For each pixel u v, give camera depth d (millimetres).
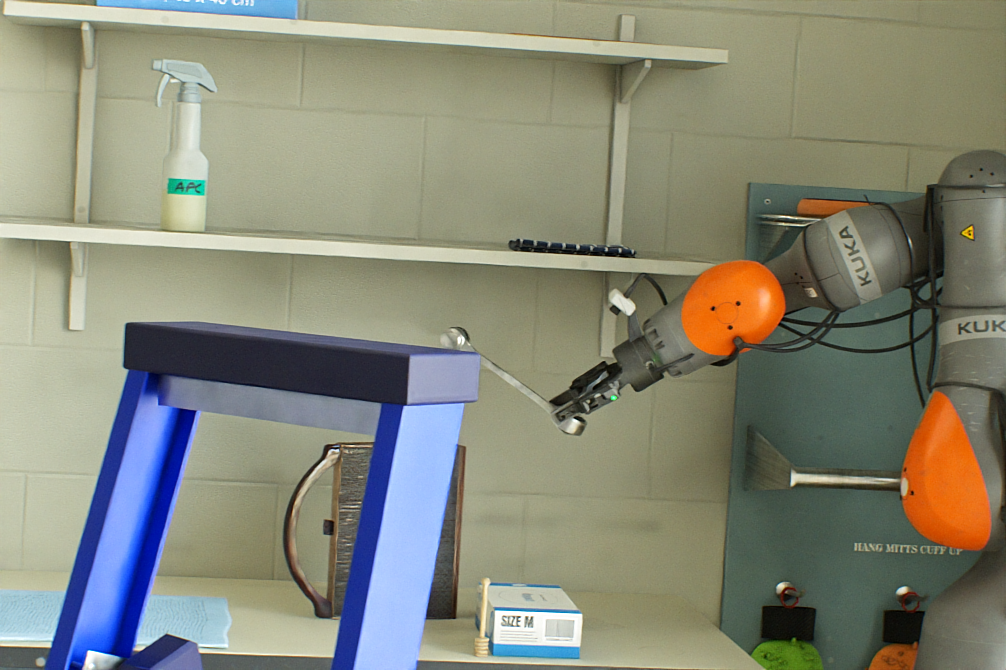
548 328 3952
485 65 3910
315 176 3886
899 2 3990
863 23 3985
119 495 2506
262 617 3574
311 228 3891
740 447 3987
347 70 3882
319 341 2366
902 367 4013
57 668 2449
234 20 3614
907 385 4016
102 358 3863
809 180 3991
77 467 3870
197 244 3629
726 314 3448
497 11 3907
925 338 4015
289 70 3870
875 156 4002
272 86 3869
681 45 3949
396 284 3916
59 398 3859
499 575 3969
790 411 3994
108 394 3868
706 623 3749
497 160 3923
